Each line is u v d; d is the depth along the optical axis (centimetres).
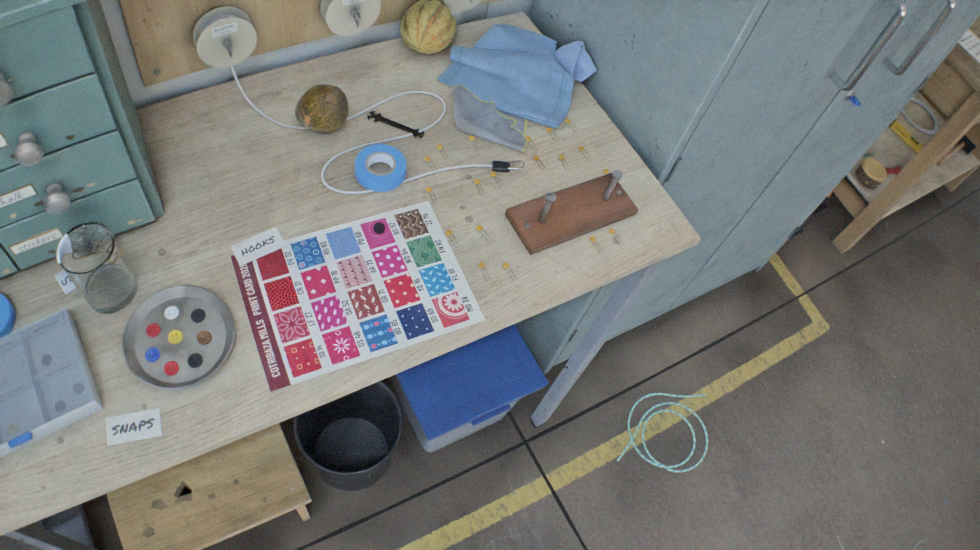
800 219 188.2
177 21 89.5
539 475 170.9
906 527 179.1
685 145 104.7
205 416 76.0
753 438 186.4
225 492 133.6
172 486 131.9
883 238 238.3
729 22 84.0
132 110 87.1
